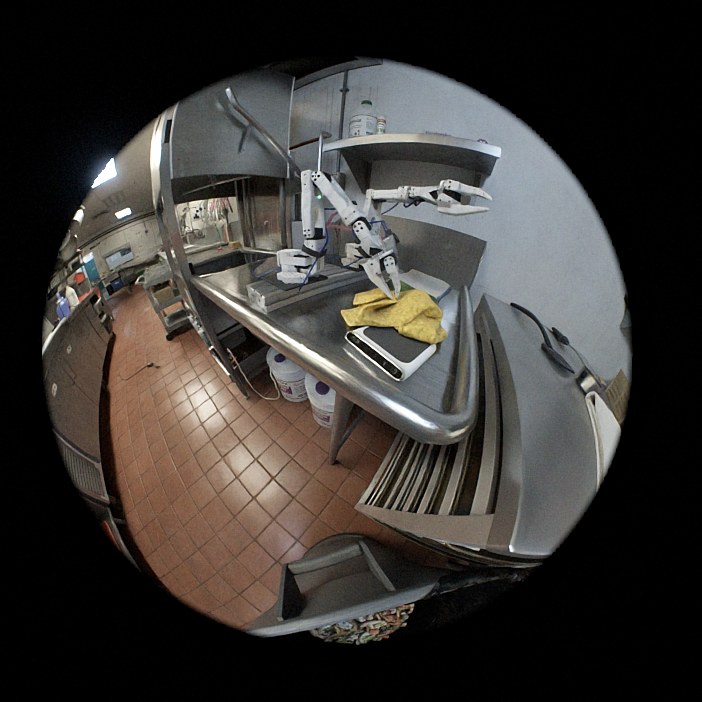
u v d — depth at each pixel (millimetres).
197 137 197
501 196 323
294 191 648
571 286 282
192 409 986
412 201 269
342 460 877
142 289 3094
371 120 289
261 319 269
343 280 499
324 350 222
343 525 609
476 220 445
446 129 259
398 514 234
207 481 668
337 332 318
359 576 141
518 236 366
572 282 272
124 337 1495
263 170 475
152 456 655
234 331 847
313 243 315
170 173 229
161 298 1253
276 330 249
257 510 619
